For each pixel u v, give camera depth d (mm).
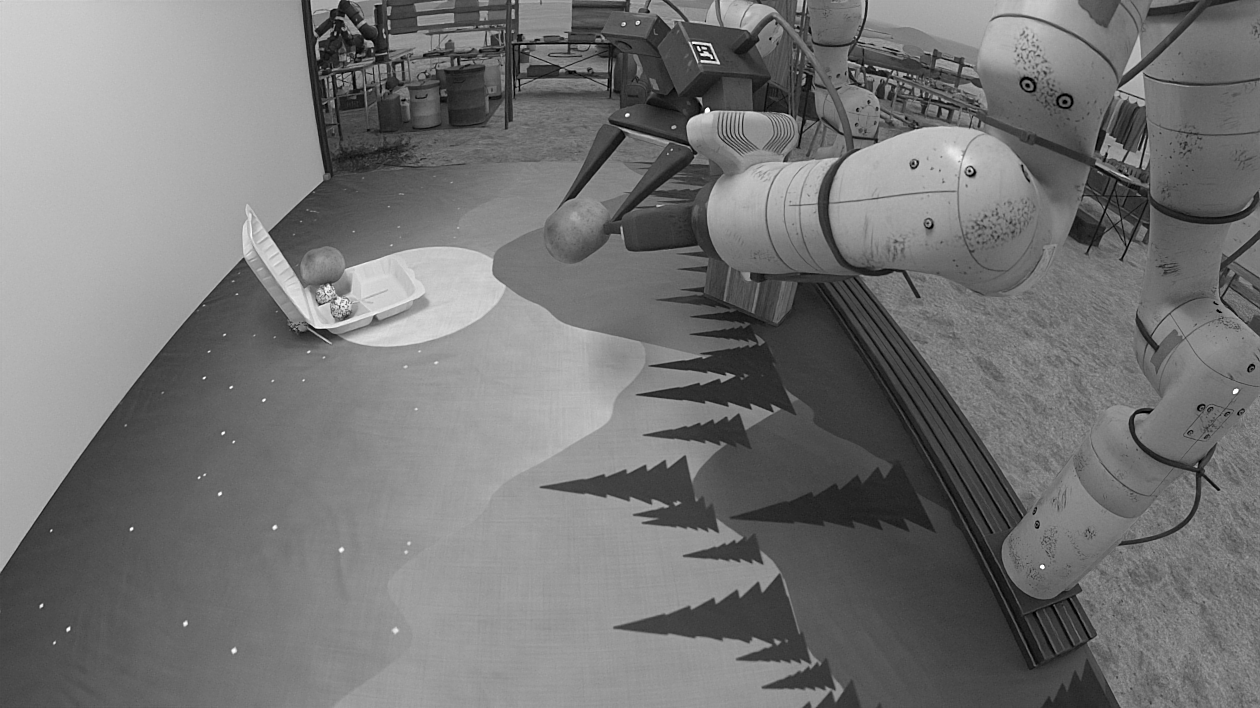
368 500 526
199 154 771
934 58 7589
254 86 922
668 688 391
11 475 376
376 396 658
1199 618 979
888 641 418
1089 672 355
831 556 500
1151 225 256
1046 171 195
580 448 612
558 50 11219
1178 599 1049
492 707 367
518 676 393
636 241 371
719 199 329
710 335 803
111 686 295
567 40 5733
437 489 549
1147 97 207
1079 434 1699
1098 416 1789
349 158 4033
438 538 499
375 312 760
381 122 4646
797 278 356
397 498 533
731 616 449
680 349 772
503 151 4051
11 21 319
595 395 685
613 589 469
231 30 788
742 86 327
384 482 549
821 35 728
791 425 655
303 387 661
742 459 608
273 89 1006
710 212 336
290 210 1177
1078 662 366
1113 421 324
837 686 387
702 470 593
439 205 1178
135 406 591
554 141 4309
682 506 552
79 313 508
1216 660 860
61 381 473
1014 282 205
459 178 1332
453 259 963
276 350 722
